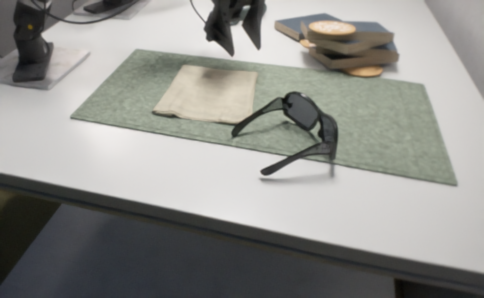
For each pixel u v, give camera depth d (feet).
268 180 2.004
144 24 3.800
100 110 2.556
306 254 1.826
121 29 3.711
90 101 2.649
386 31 2.724
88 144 2.288
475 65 3.235
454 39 3.713
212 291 3.414
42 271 3.622
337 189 1.940
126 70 3.003
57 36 3.611
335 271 3.536
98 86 2.812
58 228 4.027
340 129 2.318
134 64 3.083
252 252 3.727
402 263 1.628
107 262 3.681
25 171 2.110
